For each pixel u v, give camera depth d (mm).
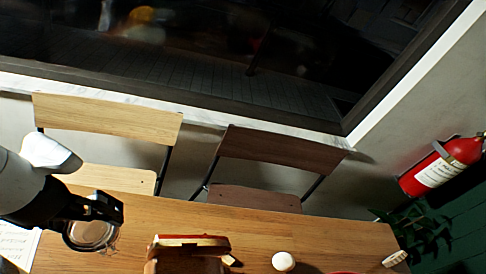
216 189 1131
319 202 1532
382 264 714
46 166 262
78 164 273
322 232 751
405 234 1148
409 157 1230
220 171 1273
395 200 1553
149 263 497
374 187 1427
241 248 641
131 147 1128
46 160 266
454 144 1050
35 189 257
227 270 586
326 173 1121
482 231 1099
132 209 640
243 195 1147
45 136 294
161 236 457
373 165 1270
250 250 643
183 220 658
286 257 604
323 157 1071
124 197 659
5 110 945
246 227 694
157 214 649
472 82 896
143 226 613
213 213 700
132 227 603
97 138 1080
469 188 1219
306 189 1417
